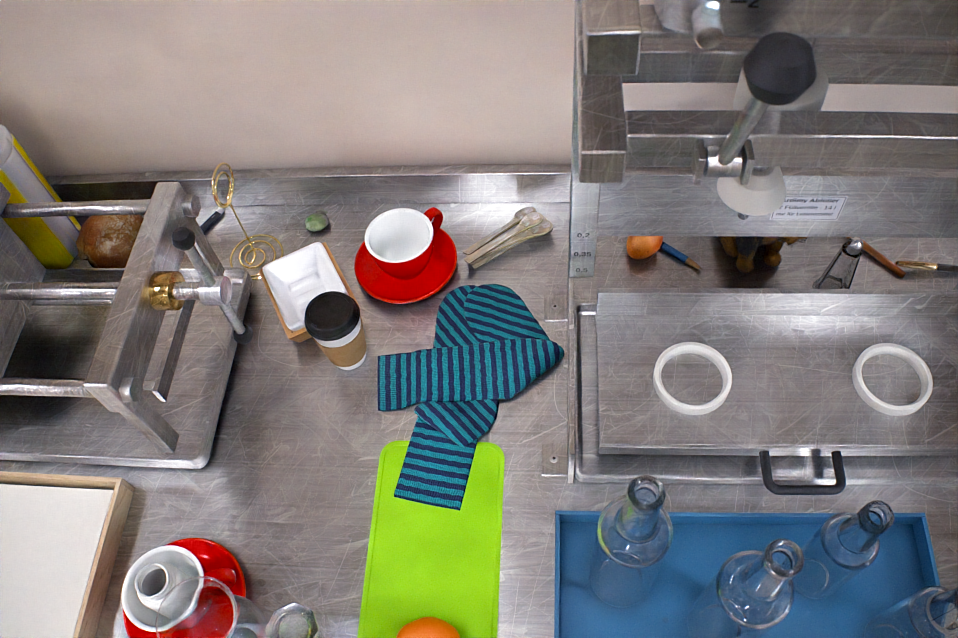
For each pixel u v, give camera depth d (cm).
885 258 100.7
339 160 107.8
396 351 98.8
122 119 102.3
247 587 83.6
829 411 85.3
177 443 91.9
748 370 88.7
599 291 90.3
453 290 102.8
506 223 108.9
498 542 84.6
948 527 82.1
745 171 49.3
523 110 98.6
